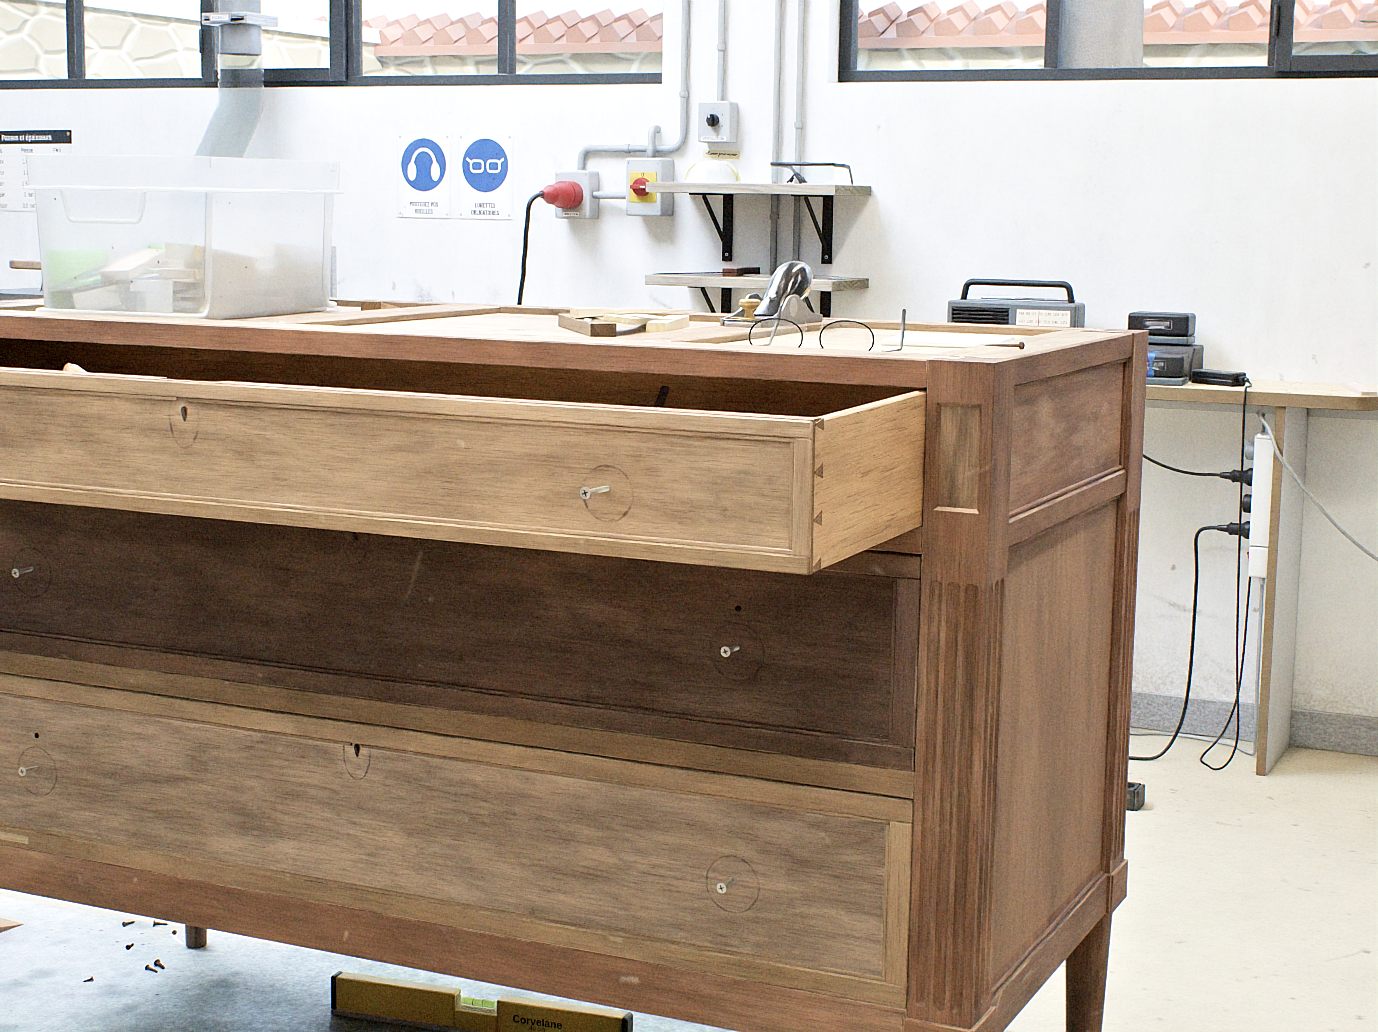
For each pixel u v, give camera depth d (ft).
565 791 6.760
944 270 15.156
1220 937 10.697
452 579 6.842
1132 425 7.508
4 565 7.635
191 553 7.274
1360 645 14.255
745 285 15.035
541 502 5.677
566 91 16.247
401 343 6.798
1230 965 10.305
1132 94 14.443
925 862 6.272
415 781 6.998
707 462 5.454
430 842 7.002
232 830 7.344
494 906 6.926
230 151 17.623
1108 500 7.364
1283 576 13.783
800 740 6.375
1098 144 14.583
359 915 7.147
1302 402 13.322
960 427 6.055
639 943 6.697
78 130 18.262
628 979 6.733
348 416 5.900
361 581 6.992
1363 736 14.288
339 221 17.257
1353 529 14.181
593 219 16.284
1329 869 11.823
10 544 7.612
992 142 14.894
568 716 6.705
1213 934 10.739
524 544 5.702
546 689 6.742
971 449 6.049
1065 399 6.804
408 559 6.904
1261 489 13.580
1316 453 14.222
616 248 16.232
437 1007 8.749
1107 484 7.288
